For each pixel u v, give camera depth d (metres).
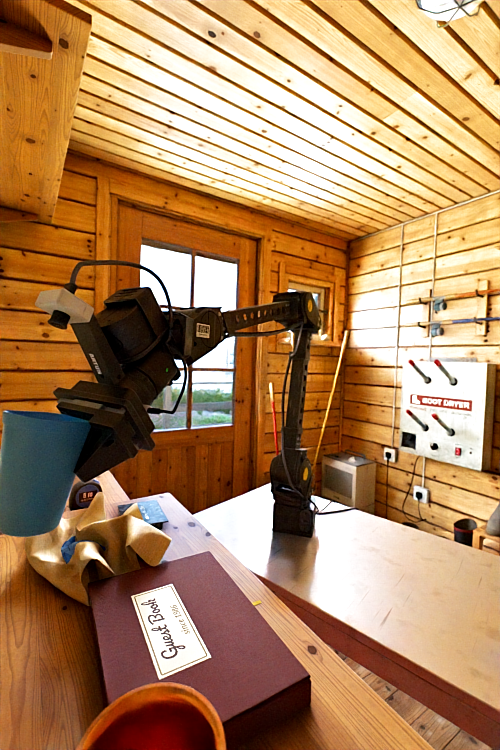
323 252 2.604
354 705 0.312
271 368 2.388
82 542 0.486
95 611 0.381
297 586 0.634
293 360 0.860
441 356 2.123
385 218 2.293
